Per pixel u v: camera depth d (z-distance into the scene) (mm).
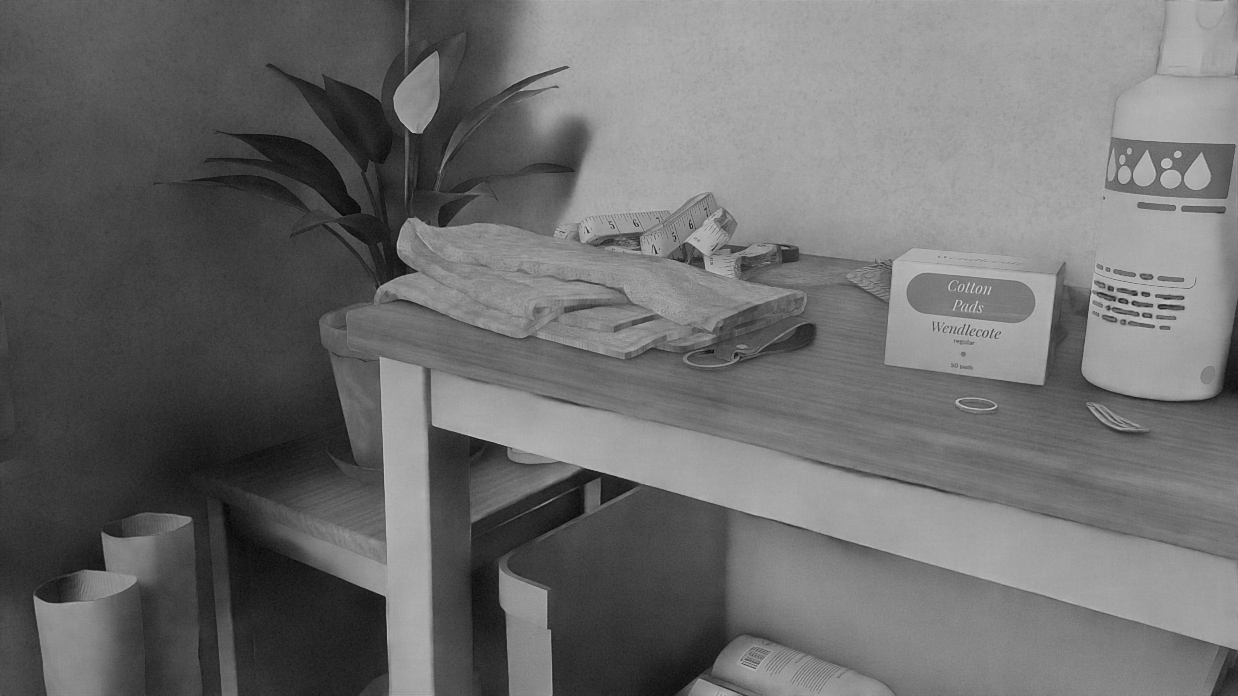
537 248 797
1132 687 838
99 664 722
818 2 939
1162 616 483
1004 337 588
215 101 1048
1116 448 490
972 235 900
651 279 710
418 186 1263
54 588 764
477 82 1181
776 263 907
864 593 962
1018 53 853
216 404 1102
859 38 924
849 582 969
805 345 662
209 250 1068
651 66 1049
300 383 1184
